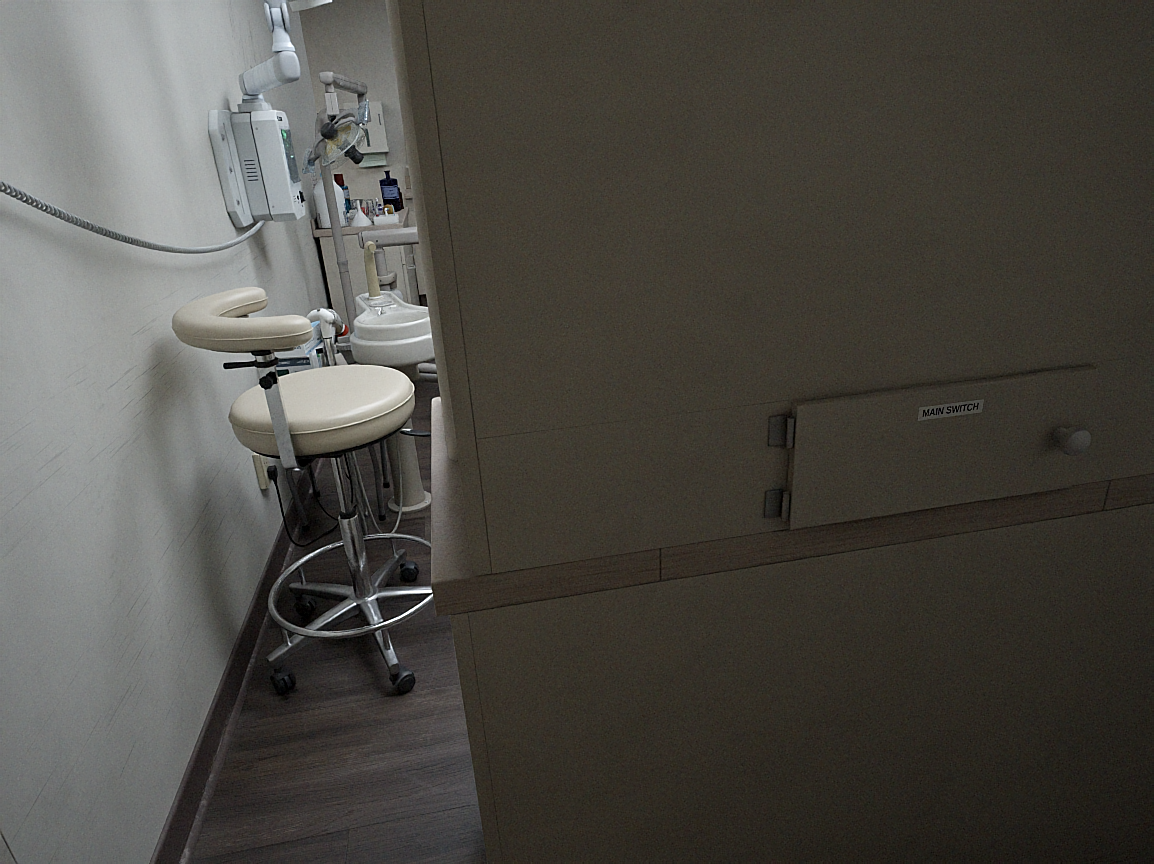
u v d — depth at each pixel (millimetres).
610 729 799
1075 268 690
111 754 1206
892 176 623
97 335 1335
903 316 676
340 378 1775
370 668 1872
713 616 767
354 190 5842
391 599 1950
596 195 583
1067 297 701
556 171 571
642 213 596
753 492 718
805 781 889
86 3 1458
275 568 2242
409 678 1772
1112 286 706
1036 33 600
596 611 736
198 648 1612
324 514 2663
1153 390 763
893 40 581
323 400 1634
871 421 697
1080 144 644
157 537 1477
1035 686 903
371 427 1605
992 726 916
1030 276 685
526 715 770
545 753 795
